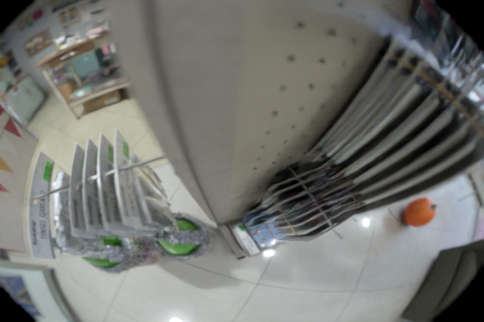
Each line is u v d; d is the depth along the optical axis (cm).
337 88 11.1
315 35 5.9
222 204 31.1
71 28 105.9
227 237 62.8
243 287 57.5
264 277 61.2
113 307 37.9
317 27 5.4
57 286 32.8
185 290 54.5
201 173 16.0
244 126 11.8
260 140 14.5
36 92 132.4
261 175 23.4
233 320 43.6
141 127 117.5
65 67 87.3
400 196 10.9
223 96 8.6
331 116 15.1
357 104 11.9
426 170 7.3
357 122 12.7
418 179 8.3
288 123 13.5
